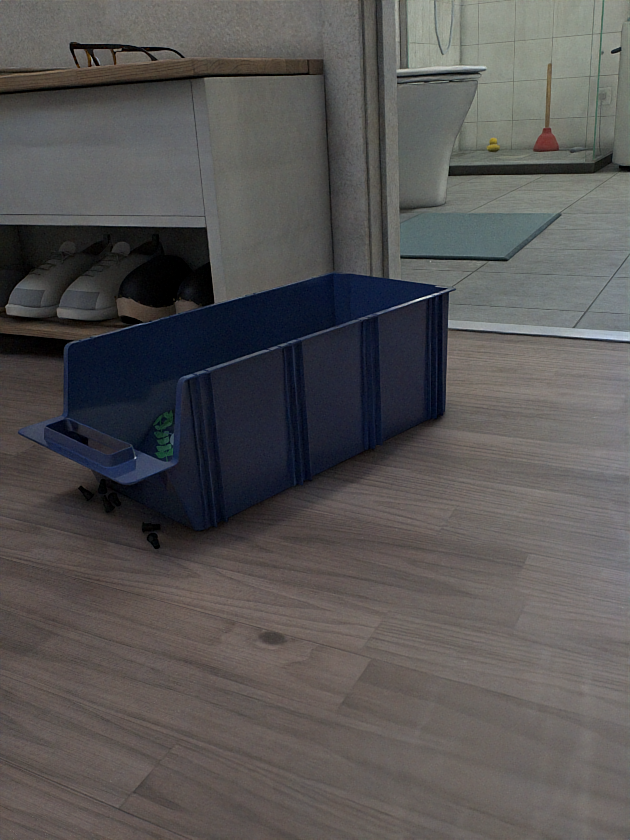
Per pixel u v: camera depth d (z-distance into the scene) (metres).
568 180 3.433
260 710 0.573
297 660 0.621
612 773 0.502
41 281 1.441
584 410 1.053
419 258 2.048
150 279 1.318
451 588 0.698
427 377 1.028
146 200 1.170
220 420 0.798
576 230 2.294
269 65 1.193
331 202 1.415
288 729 0.554
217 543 0.793
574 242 2.129
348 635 0.646
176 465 0.763
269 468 0.864
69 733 0.563
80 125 1.177
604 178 3.421
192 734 0.555
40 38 1.590
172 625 0.673
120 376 0.937
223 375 0.787
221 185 1.122
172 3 1.435
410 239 2.284
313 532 0.802
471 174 3.871
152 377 0.969
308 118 1.313
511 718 0.551
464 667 0.602
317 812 0.489
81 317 1.377
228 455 0.817
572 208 2.687
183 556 0.775
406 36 3.789
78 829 0.488
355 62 1.310
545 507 0.820
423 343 1.006
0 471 0.986
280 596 0.702
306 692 0.587
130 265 1.454
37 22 1.580
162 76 1.063
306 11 1.331
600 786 0.494
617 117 3.594
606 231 2.250
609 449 0.938
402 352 0.980
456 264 1.959
